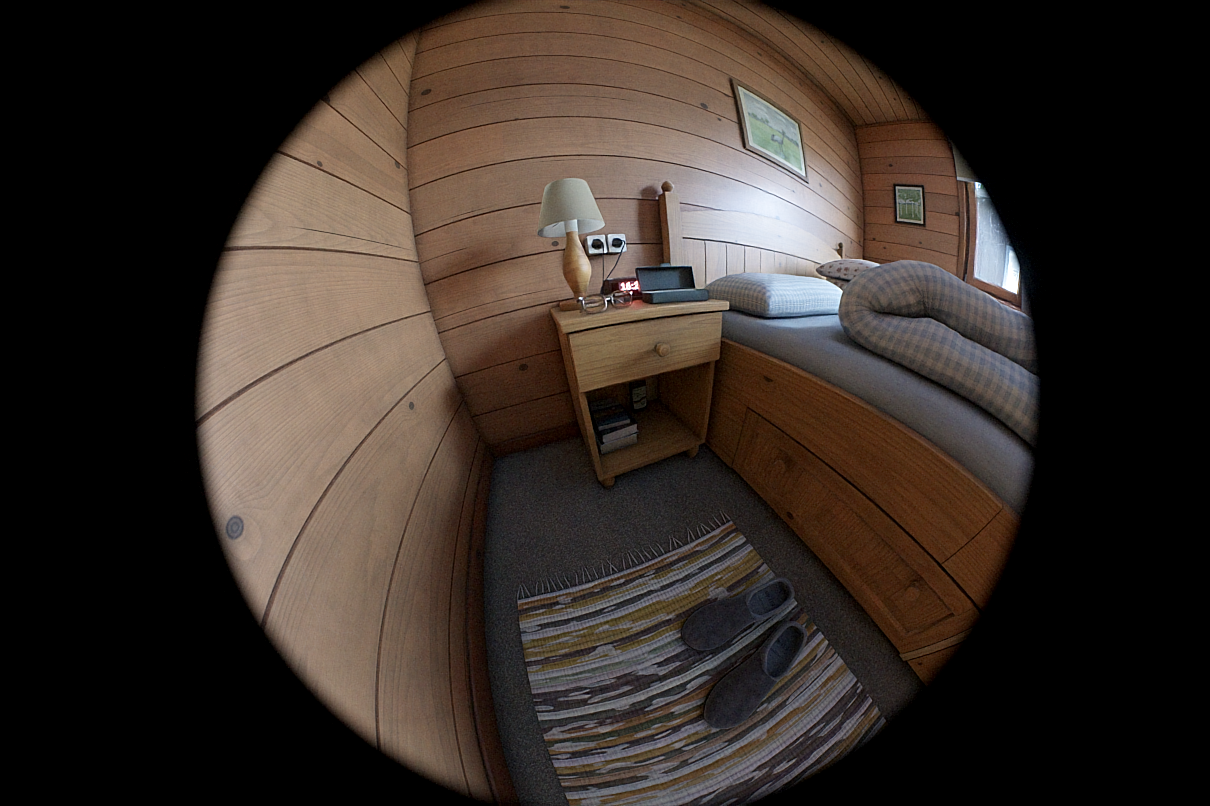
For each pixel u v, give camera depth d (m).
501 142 0.384
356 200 0.170
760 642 0.262
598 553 0.528
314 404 0.149
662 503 0.650
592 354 0.461
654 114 0.443
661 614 0.370
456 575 0.363
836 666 0.140
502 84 0.245
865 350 0.302
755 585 0.380
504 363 0.751
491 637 0.315
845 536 0.298
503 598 0.409
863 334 0.281
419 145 0.276
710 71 0.316
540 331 0.744
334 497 0.152
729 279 0.641
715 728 0.126
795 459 0.437
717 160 0.592
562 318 0.441
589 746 0.117
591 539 0.567
